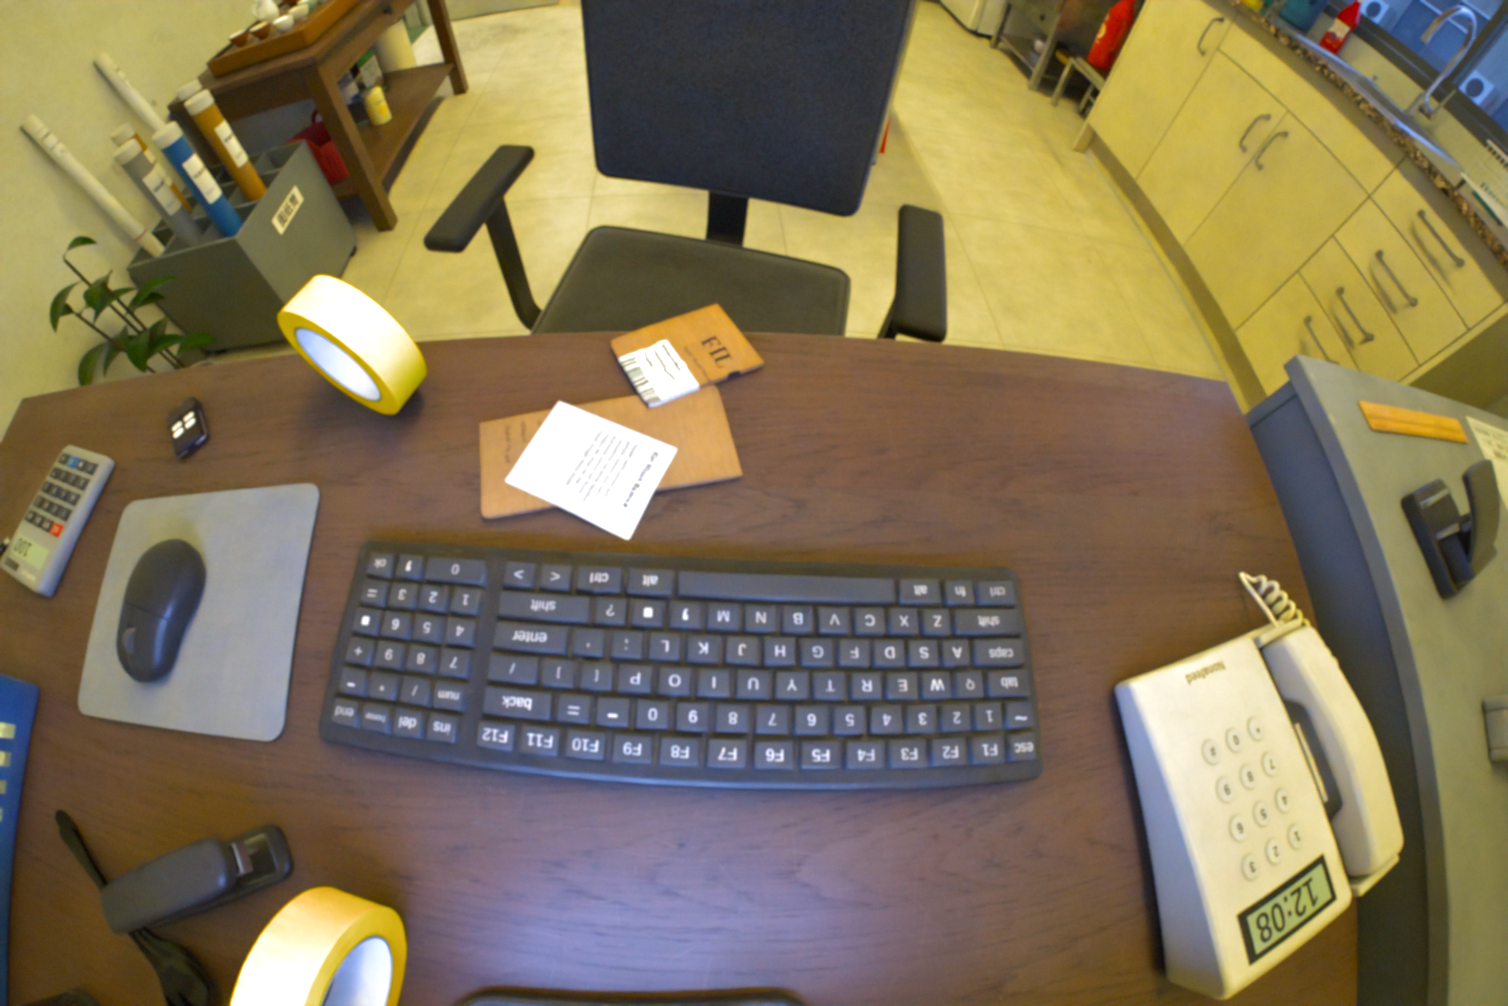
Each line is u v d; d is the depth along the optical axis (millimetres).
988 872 259
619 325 780
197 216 1147
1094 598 321
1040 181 1677
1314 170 781
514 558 335
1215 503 344
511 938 258
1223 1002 197
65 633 333
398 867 274
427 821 285
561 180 1670
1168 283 1462
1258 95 876
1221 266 1185
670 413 384
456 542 355
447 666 300
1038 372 397
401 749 284
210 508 370
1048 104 1985
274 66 1027
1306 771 218
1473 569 203
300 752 301
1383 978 169
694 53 593
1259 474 353
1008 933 243
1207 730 248
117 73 843
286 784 292
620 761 275
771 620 306
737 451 374
